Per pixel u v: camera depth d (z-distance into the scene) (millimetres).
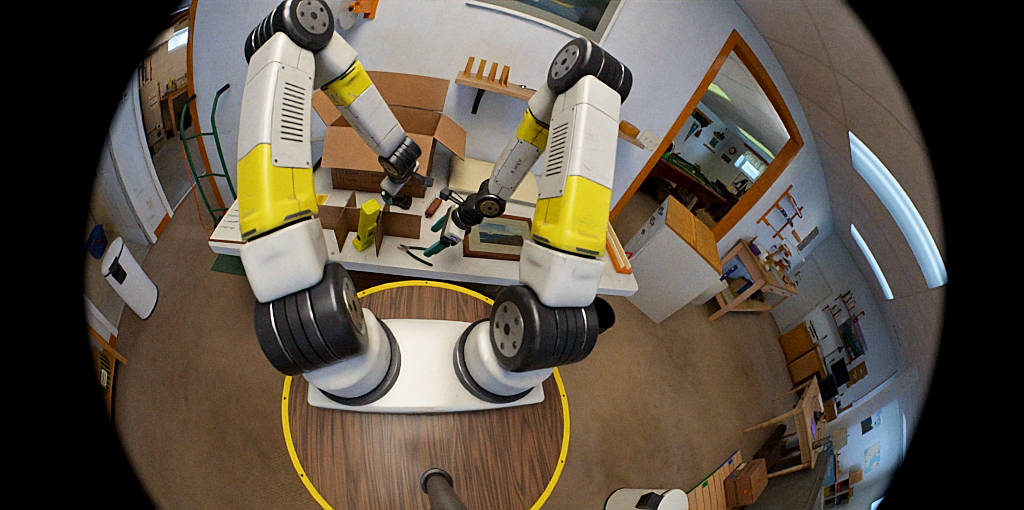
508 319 329
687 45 746
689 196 4251
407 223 771
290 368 201
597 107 275
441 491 210
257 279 172
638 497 895
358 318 273
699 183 3401
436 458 355
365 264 712
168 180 899
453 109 1034
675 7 584
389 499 279
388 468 314
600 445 1278
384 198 622
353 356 252
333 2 449
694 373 1887
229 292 964
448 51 799
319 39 161
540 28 751
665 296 1909
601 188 298
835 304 2186
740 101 2080
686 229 1708
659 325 2100
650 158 1344
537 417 461
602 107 278
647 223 2293
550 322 296
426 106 903
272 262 179
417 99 871
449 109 1031
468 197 609
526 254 332
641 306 2099
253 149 145
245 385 764
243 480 456
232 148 772
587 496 1052
